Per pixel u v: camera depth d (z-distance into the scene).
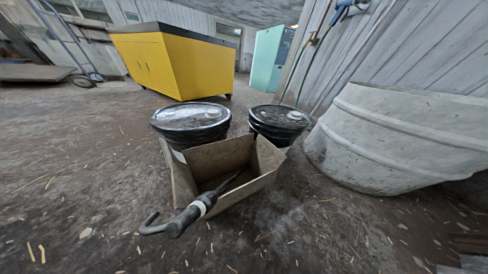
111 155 0.607
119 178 0.504
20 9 2.432
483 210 0.539
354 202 0.514
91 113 0.961
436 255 0.383
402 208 0.511
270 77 2.137
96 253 0.316
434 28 0.529
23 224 0.351
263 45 2.078
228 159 0.486
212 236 0.369
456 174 0.357
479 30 0.456
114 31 1.127
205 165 0.431
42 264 0.292
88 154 0.598
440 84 0.552
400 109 0.338
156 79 1.170
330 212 0.467
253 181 0.348
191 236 0.364
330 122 0.556
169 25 0.762
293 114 0.526
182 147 0.433
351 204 0.505
